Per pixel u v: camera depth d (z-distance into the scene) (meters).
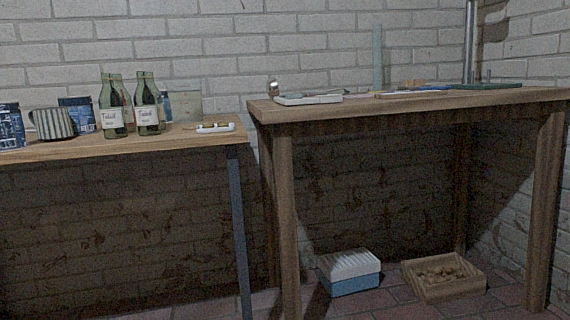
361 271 1.470
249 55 1.435
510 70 1.429
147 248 1.508
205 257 1.567
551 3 1.229
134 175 1.438
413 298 1.434
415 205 1.725
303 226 1.633
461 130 1.590
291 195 1.022
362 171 1.636
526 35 1.344
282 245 1.048
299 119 0.952
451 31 1.583
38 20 1.268
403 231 1.740
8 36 1.259
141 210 1.469
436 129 1.668
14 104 0.856
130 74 1.360
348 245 1.696
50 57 1.297
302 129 1.000
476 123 1.651
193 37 1.380
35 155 0.842
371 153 1.627
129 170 1.430
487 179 1.620
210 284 1.596
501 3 1.442
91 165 1.398
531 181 1.383
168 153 1.447
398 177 1.678
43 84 1.310
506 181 1.510
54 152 0.849
